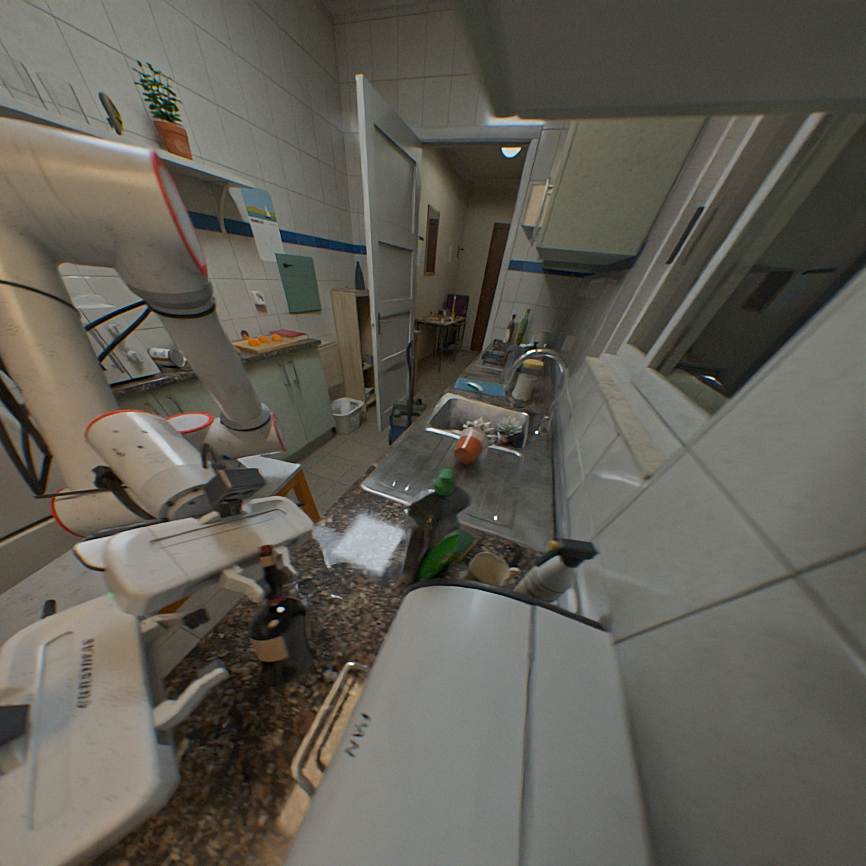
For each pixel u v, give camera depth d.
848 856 0.123
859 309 0.192
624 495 0.412
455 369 4.673
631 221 0.732
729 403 0.276
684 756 0.205
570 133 0.676
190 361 0.460
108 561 0.193
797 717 0.154
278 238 1.691
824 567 0.164
